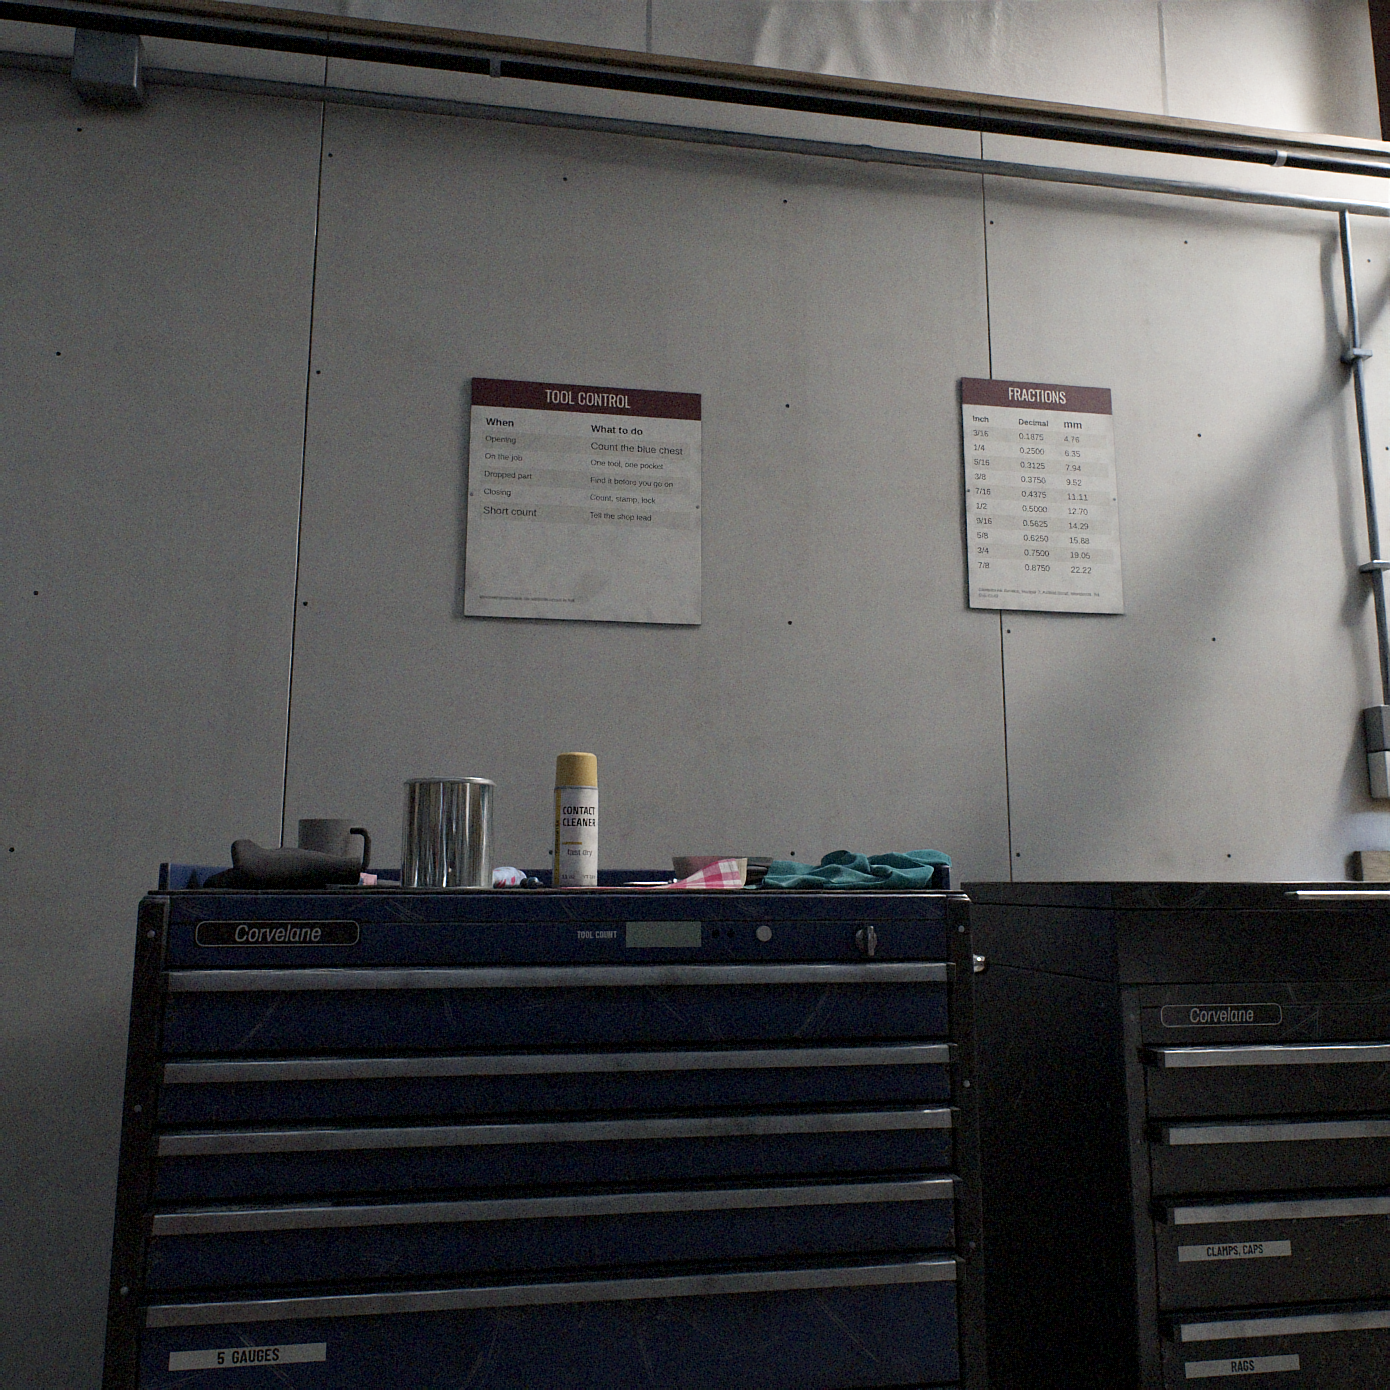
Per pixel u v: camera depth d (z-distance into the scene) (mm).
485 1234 1225
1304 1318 1388
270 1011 1223
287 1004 1227
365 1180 1213
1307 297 2319
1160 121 2309
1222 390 2252
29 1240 1684
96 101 1954
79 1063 1731
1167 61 2696
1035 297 2214
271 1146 1179
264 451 1919
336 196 2009
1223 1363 1388
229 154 1988
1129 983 1442
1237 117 2698
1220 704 2146
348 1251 1200
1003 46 2618
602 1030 1278
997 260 2212
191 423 1906
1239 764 2134
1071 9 2660
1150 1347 1372
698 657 1990
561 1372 1217
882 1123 1288
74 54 1910
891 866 1444
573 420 2015
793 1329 1263
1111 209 2273
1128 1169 1403
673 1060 1260
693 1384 1237
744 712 1989
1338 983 1492
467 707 1911
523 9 2424
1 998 1727
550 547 1973
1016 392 2171
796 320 2121
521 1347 1214
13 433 1856
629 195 2103
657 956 1302
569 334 2042
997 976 1787
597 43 2441
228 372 1929
